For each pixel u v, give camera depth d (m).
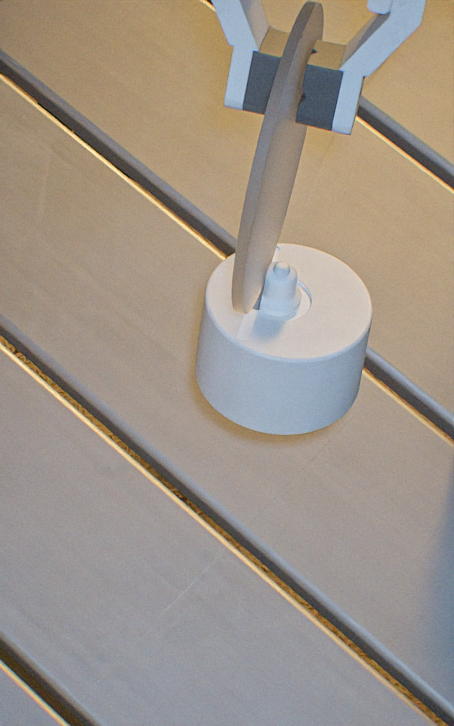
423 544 0.585
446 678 0.564
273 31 0.478
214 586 0.574
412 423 0.604
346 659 0.565
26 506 0.584
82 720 0.558
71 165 0.645
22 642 0.563
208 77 0.666
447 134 0.659
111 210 0.637
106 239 0.631
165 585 0.574
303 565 0.579
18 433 0.596
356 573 0.579
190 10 0.679
